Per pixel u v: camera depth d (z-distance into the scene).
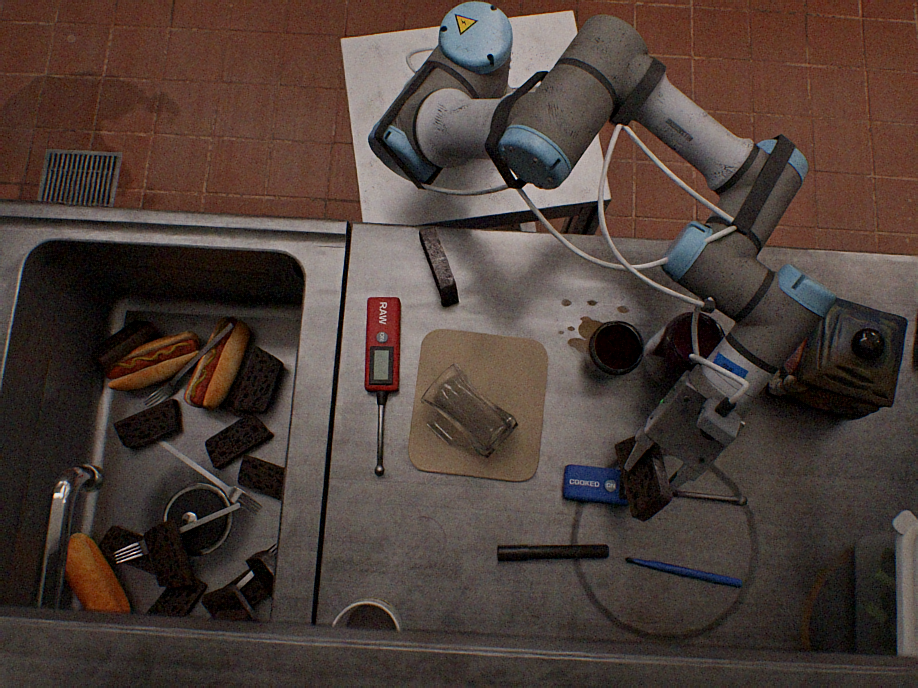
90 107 2.027
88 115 2.022
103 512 1.183
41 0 2.094
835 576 0.925
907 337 0.990
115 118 2.020
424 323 0.986
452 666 0.373
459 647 0.375
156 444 1.206
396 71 1.140
